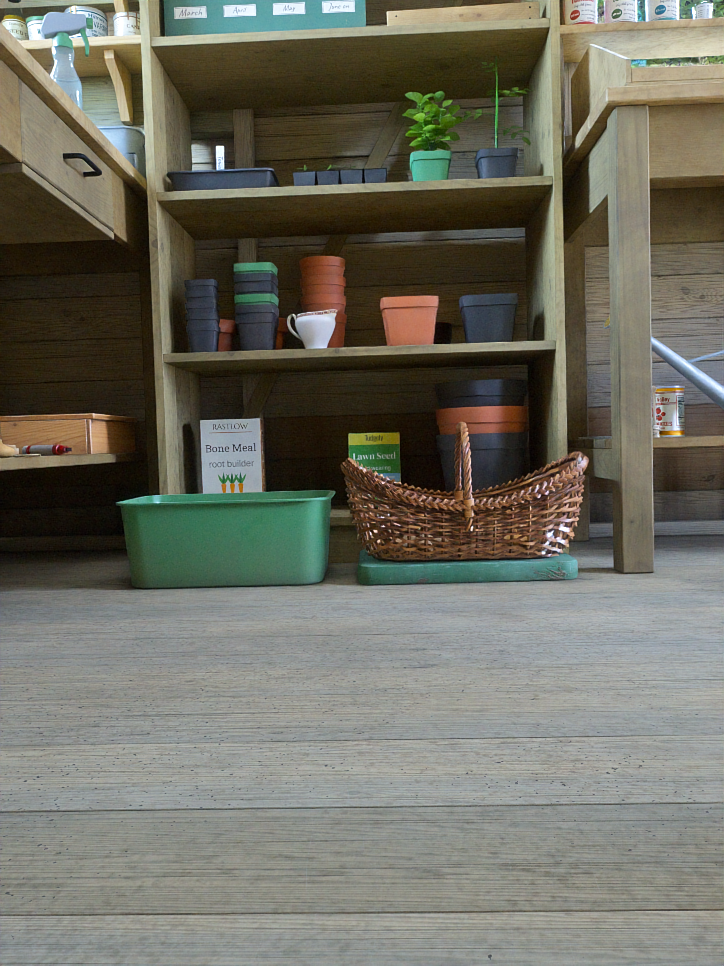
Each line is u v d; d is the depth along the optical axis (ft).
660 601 4.131
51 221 5.021
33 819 1.879
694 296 6.841
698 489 6.919
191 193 5.678
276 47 5.709
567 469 4.794
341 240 6.754
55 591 4.959
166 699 2.750
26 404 7.090
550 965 1.303
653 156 4.887
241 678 2.972
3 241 5.460
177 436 6.073
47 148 4.423
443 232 6.889
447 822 1.804
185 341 6.397
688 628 3.537
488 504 4.711
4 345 7.072
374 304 6.941
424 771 2.084
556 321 5.616
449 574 4.819
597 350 6.890
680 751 2.166
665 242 6.543
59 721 2.558
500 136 6.835
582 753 2.172
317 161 6.901
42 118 4.368
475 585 4.737
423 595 4.476
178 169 6.326
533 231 6.350
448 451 6.030
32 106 4.245
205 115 6.770
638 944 1.350
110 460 5.813
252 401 6.844
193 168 6.941
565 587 4.590
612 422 5.099
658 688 2.711
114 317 7.027
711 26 6.121
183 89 6.333
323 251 6.764
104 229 5.317
